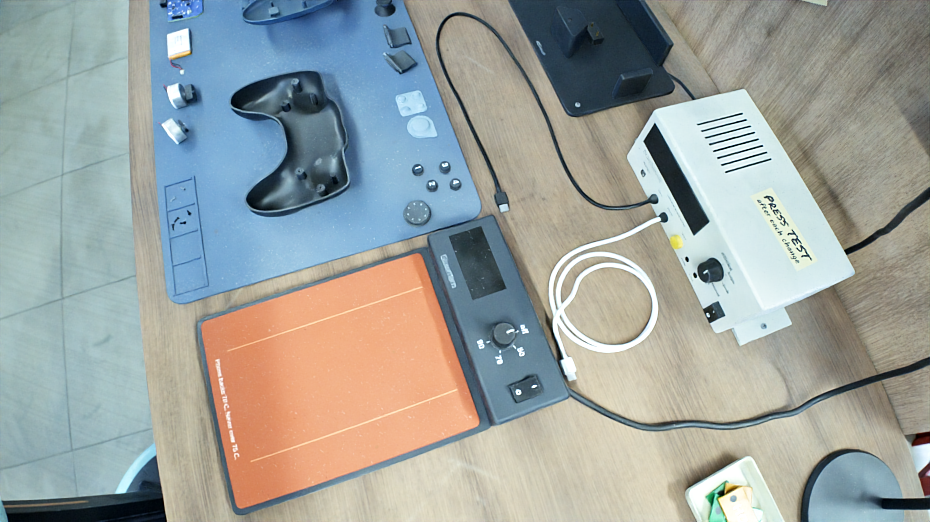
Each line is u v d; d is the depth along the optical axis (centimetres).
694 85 51.4
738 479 37.1
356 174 46.3
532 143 48.2
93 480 103.0
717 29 48.7
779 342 41.4
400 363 39.3
